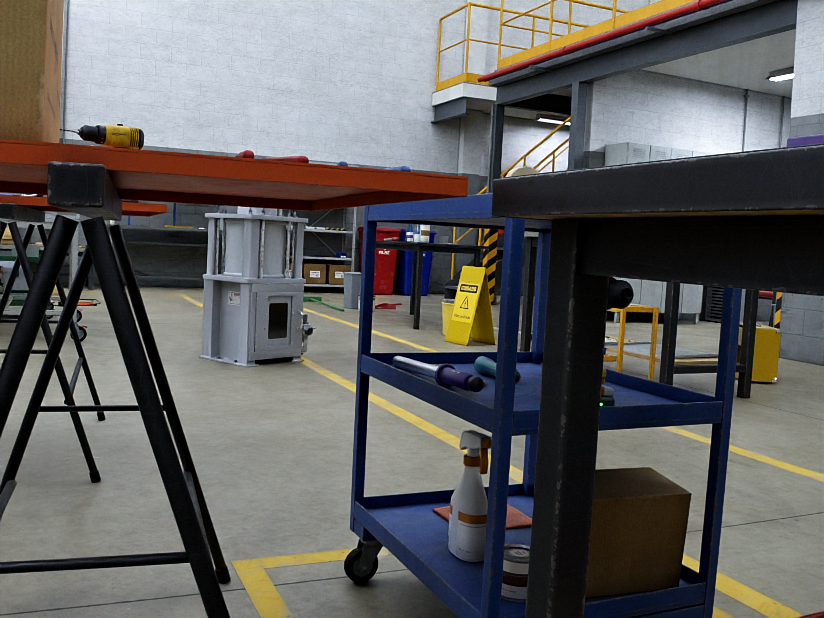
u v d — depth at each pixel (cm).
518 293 114.6
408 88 1198.7
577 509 89.9
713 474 134.1
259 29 1102.7
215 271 468.0
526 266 525.1
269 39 1109.4
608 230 83.0
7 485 145.0
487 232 1051.7
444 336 653.8
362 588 166.9
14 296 596.6
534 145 1294.4
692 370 410.2
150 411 80.5
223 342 470.4
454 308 618.9
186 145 1077.7
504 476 116.4
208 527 163.4
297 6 1120.9
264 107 1115.3
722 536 208.6
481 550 145.8
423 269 1168.4
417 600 162.5
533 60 906.0
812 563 191.4
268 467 252.5
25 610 147.4
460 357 179.3
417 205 143.2
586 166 890.3
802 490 254.6
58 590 156.8
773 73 868.8
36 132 81.0
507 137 1273.3
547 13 1282.9
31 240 997.4
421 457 274.5
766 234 64.2
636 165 70.0
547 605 90.0
